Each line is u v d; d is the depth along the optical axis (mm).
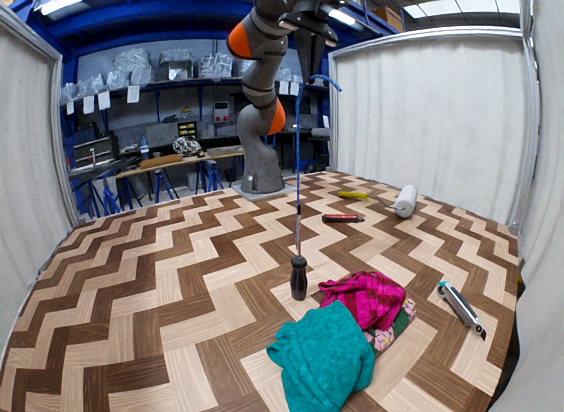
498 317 230
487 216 654
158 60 2640
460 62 566
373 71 1018
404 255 501
